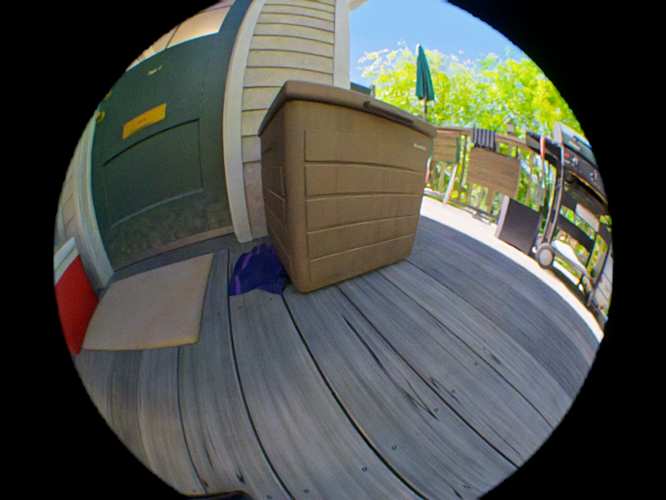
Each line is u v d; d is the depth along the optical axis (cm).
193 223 62.9
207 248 63.0
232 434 13.2
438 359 26.0
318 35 31.2
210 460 7.2
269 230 58.2
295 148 24.5
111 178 23.6
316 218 32.3
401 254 53.2
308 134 23.7
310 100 20.7
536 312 28.6
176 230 59.0
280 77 41.9
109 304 22.9
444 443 11.3
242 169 54.7
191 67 20.7
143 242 49.3
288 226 32.6
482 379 19.3
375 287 45.8
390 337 31.9
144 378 13.8
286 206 30.7
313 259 36.9
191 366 21.7
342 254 39.9
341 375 25.1
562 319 19.5
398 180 37.8
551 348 14.8
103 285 28.5
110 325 17.2
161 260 53.0
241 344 28.9
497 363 20.9
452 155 140.8
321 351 29.4
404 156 35.1
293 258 35.8
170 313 30.2
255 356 27.1
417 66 105.6
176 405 13.3
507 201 71.4
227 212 70.1
